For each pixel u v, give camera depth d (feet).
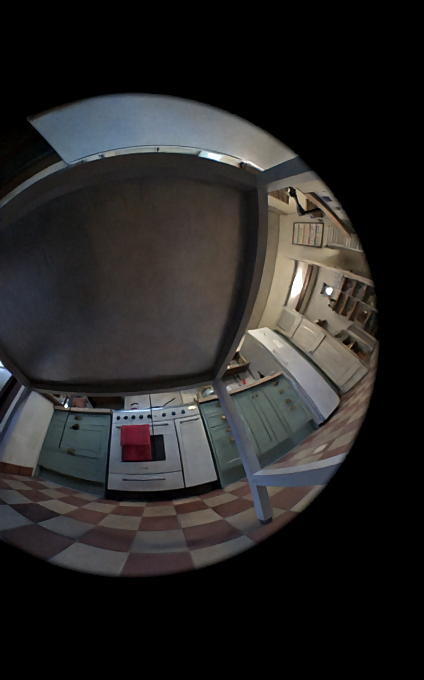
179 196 0.630
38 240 0.810
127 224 0.806
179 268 1.028
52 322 1.366
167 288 1.150
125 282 1.119
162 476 1.957
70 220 0.747
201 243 0.870
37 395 3.480
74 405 4.452
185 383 1.982
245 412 2.766
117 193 0.633
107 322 1.379
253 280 0.885
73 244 0.883
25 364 1.899
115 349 1.621
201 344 1.581
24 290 1.097
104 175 0.472
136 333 1.470
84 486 1.934
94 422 3.630
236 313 1.249
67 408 4.028
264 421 2.241
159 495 1.623
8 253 0.818
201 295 1.177
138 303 1.248
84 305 1.251
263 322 7.231
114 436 3.102
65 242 0.863
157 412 3.600
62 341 1.544
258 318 7.497
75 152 0.397
